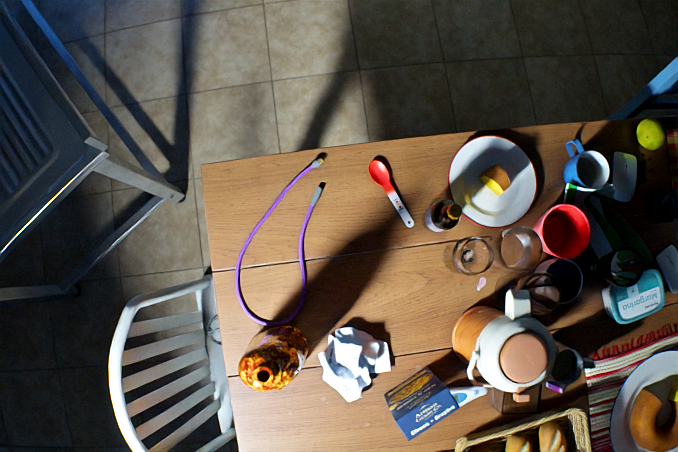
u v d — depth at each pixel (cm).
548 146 117.5
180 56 196.7
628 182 114.8
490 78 196.4
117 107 195.8
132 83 196.2
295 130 195.3
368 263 116.2
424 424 93.9
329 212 116.7
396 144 117.4
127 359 110.7
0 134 110.5
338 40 197.0
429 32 197.2
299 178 117.1
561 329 115.6
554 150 117.4
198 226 193.9
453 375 115.1
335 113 195.6
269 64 196.8
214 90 196.1
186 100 196.1
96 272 192.9
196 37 197.1
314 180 117.1
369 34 197.1
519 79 196.4
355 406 114.8
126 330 108.8
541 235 107.0
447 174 117.1
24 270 192.9
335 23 197.3
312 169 117.2
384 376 115.1
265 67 196.5
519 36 197.3
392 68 196.5
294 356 95.8
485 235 116.6
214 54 196.7
